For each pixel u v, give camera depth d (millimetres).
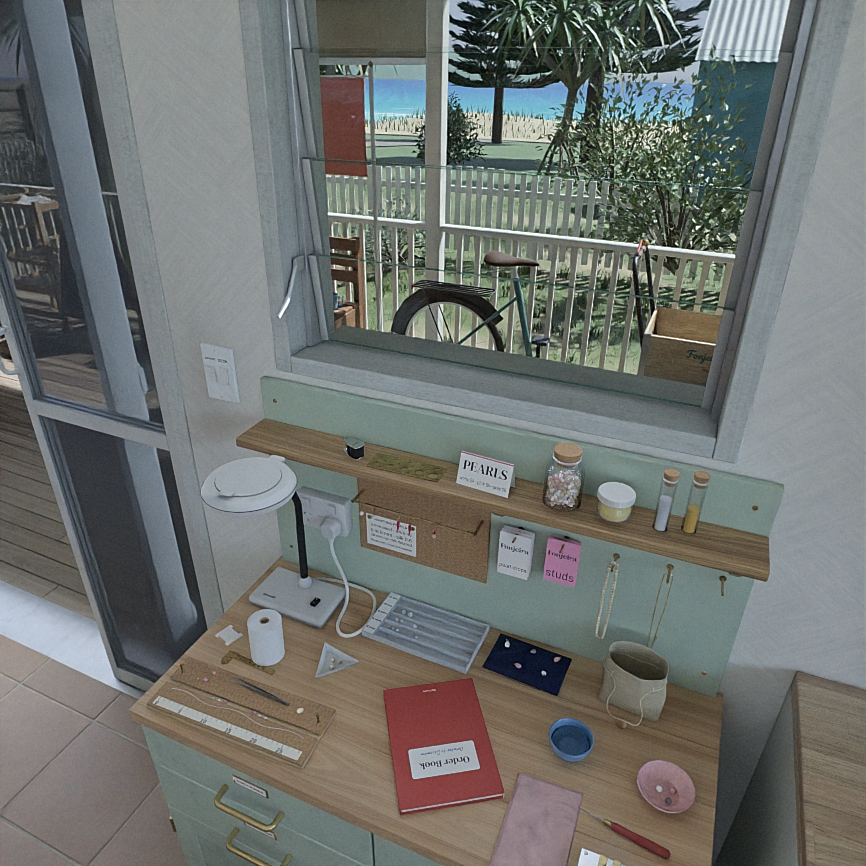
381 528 1258
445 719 1068
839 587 968
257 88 987
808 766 903
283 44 999
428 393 1106
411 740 1033
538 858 886
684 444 964
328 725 1068
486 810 948
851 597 967
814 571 973
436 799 948
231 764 1023
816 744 934
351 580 1370
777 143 802
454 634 1235
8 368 4307
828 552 951
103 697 2051
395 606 1302
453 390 1084
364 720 1080
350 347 1232
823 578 972
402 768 990
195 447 1415
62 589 2477
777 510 935
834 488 908
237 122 1030
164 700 1091
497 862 880
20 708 2005
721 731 1179
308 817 1007
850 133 726
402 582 1311
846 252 779
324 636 1242
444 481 1075
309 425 1225
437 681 1153
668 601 1077
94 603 1944
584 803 959
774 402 890
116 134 1130
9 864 1598
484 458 1044
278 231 1086
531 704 1113
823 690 1019
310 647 1217
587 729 1032
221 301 1205
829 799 860
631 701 1070
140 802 1754
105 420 1530
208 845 1236
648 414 1006
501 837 910
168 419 1436
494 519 1148
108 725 1962
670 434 966
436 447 1129
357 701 1113
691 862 884
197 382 1324
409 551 1255
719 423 954
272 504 1037
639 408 1024
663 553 938
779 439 909
